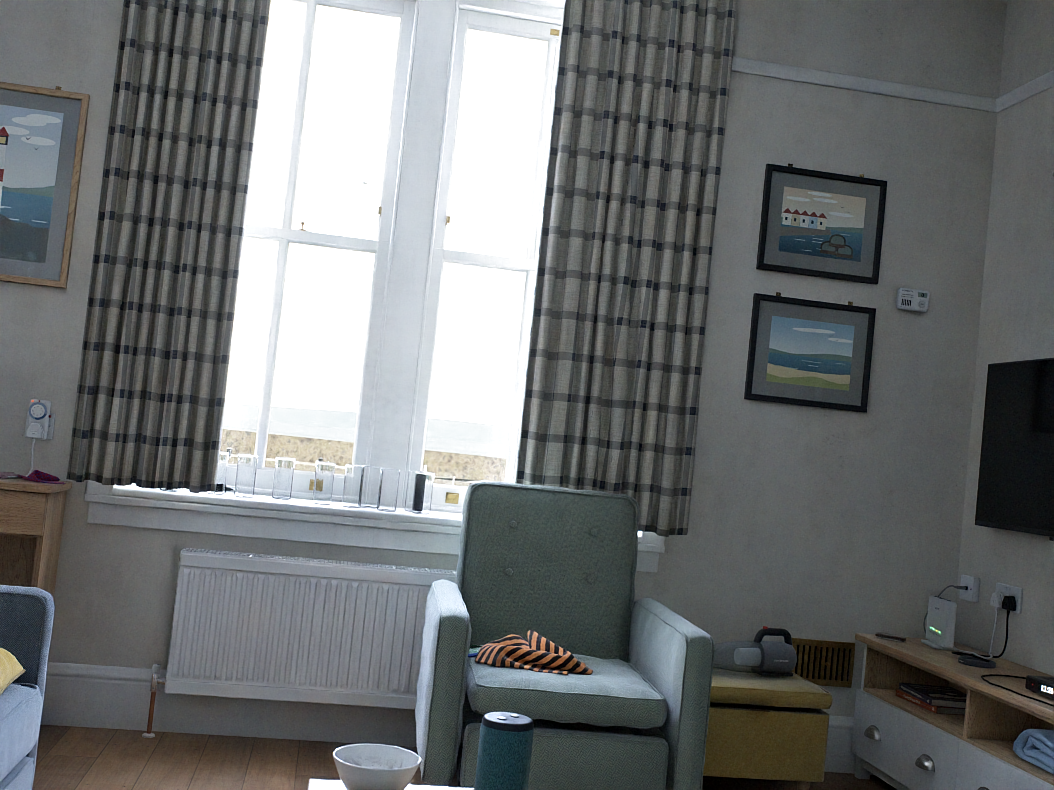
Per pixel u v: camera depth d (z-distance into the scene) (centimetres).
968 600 406.4
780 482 409.5
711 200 396.2
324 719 379.9
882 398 416.6
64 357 372.0
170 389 365.3
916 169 421.3
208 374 367.1
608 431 392.8
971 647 405.7
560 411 385.6
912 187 420.8
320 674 369.8
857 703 404.8
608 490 389.2
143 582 373.9
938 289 421.3
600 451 392.6
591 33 391.7
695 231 400.4
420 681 339.7
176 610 363.3
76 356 372.6
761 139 412.0
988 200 425.5
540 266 391.1
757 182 411.3
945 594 418.3
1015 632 381.3
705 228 395.7
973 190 424.6
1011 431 381.4
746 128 411.3
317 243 414.7
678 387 391.3
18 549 364.1
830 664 409.6
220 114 370.4
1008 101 417.7
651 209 393.1
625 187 396.7
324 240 414.6
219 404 367.9
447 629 294.2
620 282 389.6
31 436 362.7
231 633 365.0
